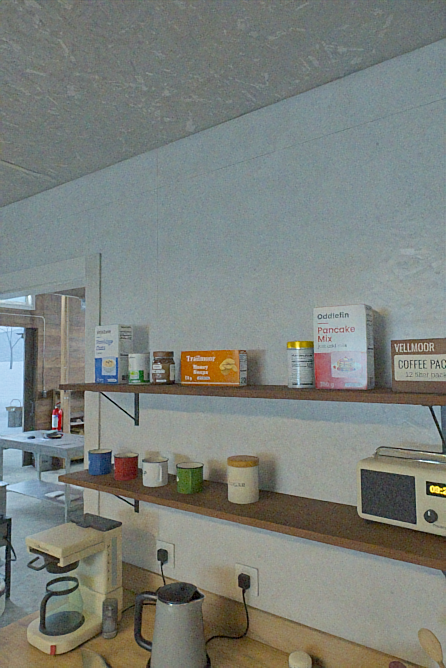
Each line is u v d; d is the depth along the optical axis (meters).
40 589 3.612
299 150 1.433
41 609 1.368
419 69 1.234
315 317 1.219
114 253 1.913
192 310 1.656
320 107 1.398
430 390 1.017
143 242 1.817
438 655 1.020
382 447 1.143
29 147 1.779
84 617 1.489
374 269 1.281
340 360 1.176
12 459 8.596
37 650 1.389
